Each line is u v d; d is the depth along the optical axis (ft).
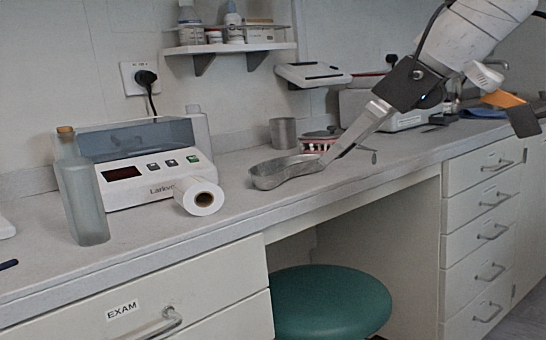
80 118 3.012
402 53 5.400
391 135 4.078
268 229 2.326
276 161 2.936
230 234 2.071
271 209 2.222
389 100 1.718
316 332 3.026
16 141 2.779
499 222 4.340
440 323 3.922
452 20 1.554
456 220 3.682
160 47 3.307
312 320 3.111
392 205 3.899
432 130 4.109
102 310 1.712
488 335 5.104
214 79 3.671
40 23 2.754
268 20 3.730
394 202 3.875
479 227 4.030
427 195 3.626
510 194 4.406
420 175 3.283
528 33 6.199
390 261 4.099
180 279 1.930
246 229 2.132
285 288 3.563
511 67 6.476
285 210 2.290
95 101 3.059
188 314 1.993
